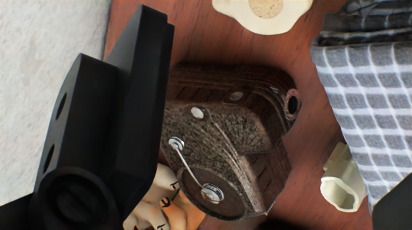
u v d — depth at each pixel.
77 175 0.117
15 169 0.503
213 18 0.448
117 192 0.122
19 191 0.533
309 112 0.458
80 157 0.126
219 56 0.467
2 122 0.443
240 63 0.462
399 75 0.316
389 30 0.327
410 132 0.336
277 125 0.435
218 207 0.504
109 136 0.129
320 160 0.482
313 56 0.341
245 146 0.441
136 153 0.121
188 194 0.510
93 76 0.138
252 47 0.447
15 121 0.460
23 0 0.385
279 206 0.539
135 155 0.121
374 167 0.366
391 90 0.326
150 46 0.137
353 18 0.340
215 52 0.467
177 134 0.469
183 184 0.506
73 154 0.126
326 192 0.454
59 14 0.435
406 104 0.326
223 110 0.432
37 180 0.137
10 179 0.504
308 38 0.419
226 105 0.432
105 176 0.121
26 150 0.503
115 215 0.115
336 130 0.457
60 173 0.115
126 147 0.121
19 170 0.511
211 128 0.447
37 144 0.516
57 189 0.116
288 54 0.436
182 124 0.459
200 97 0.446
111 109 0.135
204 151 0.466
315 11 0.404
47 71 0.464
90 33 0.495
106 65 0.142
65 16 0.444
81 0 0.452
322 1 0.397
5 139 0.461
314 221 0.529
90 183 0.118
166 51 0.140
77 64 0.141
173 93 0.458
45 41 0.437
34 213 0.112
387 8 0.336
